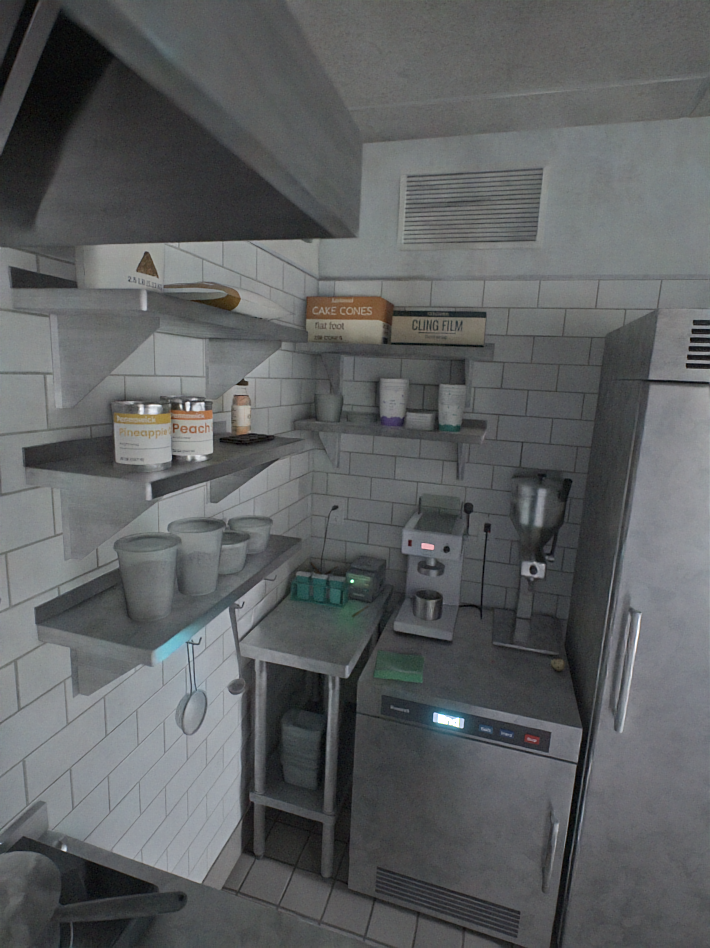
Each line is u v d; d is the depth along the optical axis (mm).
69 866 865
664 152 1737
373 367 2139
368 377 2152
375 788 1654
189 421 1001
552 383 1954
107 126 731
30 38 668
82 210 765
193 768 1553
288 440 1413
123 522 966
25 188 787
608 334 1819
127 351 901
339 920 1719
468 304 1992
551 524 1828
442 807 1596
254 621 1865
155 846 1400
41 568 955
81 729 1092
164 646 913
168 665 1375
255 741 1826
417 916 1746
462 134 1888
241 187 690
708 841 1393
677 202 1750
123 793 1247
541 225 1868
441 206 1962
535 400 1981
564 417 1962
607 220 1817
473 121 1790
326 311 1913
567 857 1614
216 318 970
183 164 708
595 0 1202
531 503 1827
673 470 1267
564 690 1612
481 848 1582
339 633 1819
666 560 1305
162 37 284
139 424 884
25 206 792
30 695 959
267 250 1674
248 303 1124
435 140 1931
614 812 1453
